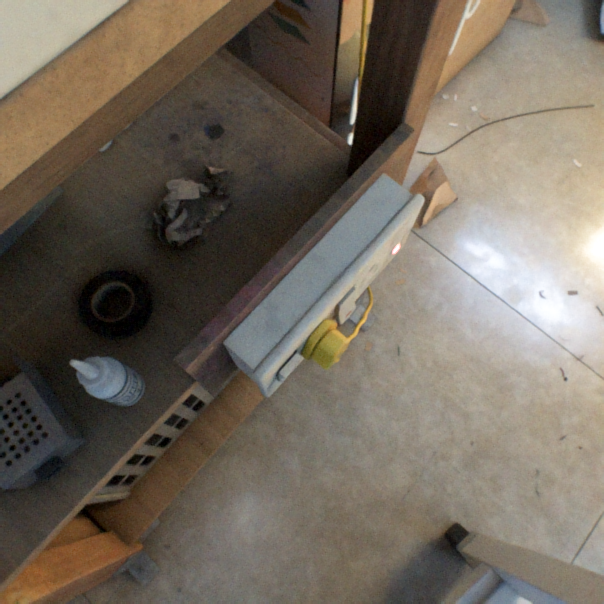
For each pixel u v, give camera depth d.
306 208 0.497
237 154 0.514
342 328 0.888
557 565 0.481
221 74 0.543
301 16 0.624
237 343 0.348
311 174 0.509
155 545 0.779
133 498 0.746
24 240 0.481
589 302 0.911
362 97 0.401
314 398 0.850
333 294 0.357
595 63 1.072
